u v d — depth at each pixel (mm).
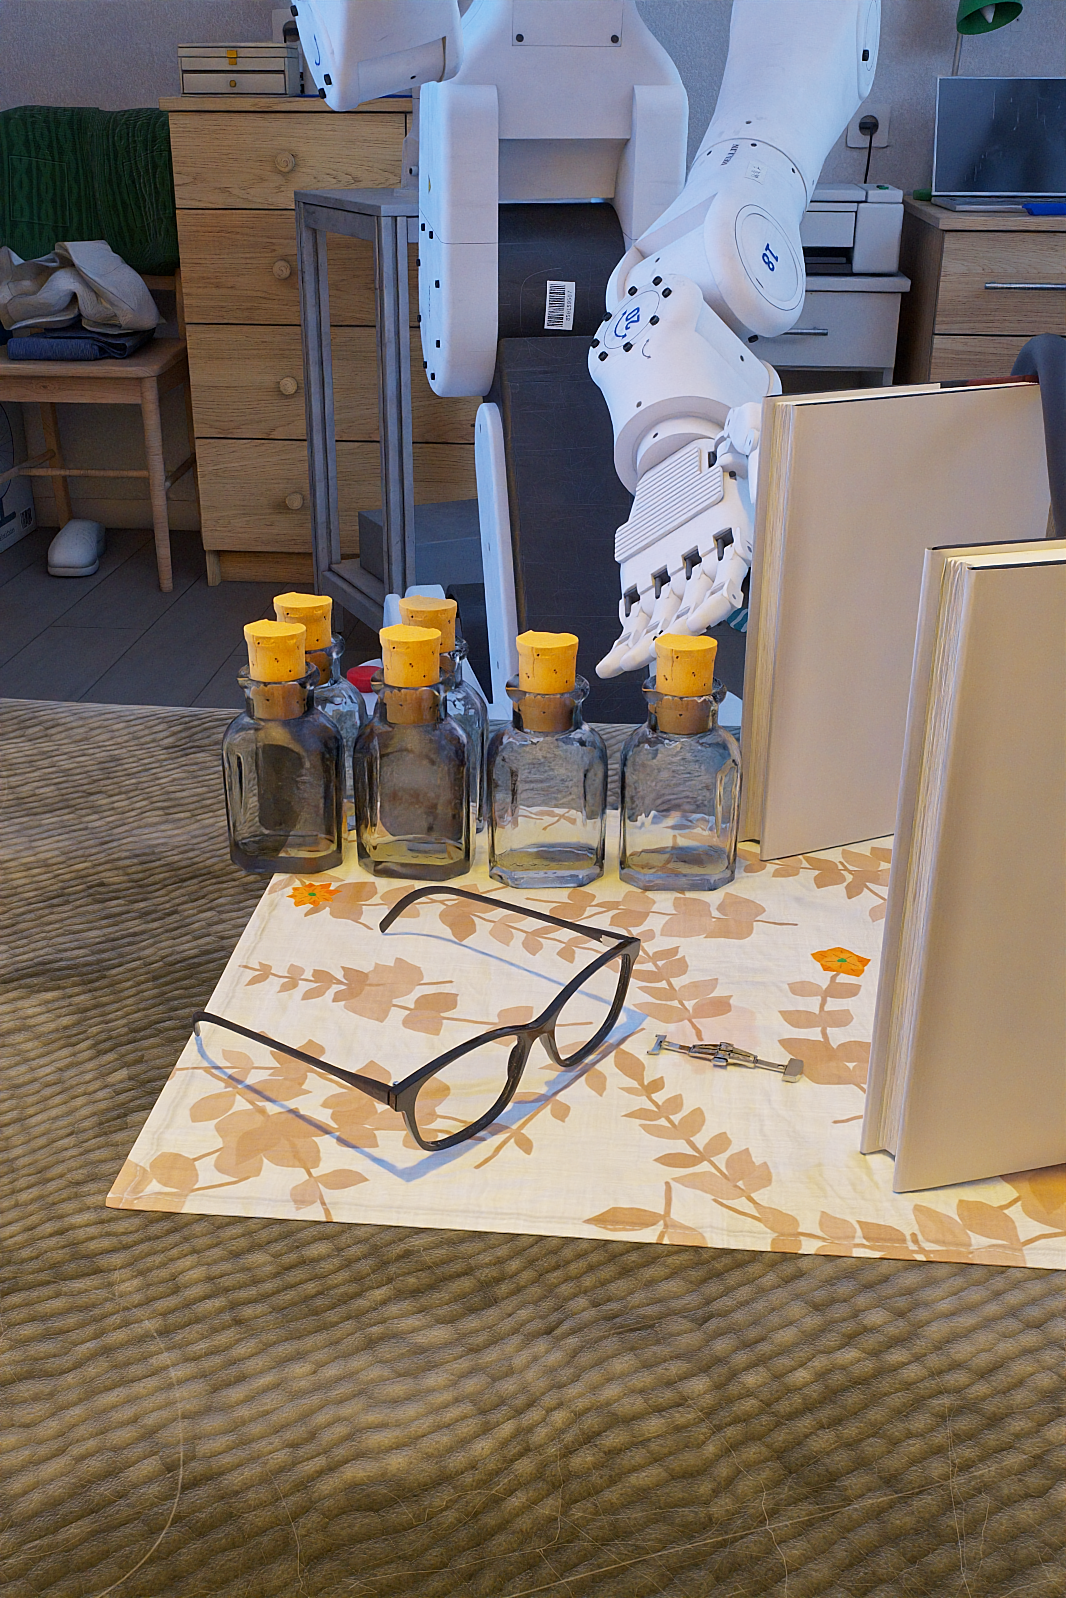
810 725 747
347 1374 464
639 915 720
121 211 3279
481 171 1238
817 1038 627
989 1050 522
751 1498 424
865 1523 417
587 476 1313
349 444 3126
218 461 3164
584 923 713
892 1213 530
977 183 3005
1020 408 729
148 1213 531
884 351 2992
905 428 706
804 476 694
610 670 775
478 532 2711
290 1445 438
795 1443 441
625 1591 397
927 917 495
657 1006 649
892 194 2904
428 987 662
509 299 1287
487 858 771
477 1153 558
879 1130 555
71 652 2905
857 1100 589
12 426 3541
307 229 2654
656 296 899
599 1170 550
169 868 763
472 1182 544
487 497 1338
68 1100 589
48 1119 579
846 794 773
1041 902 503
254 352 3070
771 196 961
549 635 717
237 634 3003
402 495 2526
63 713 934
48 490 3697
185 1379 461
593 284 1296
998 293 2782
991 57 3155
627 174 1280
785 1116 579
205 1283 500
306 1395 456
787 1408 453
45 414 3478
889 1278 503
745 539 795
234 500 3194
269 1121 575
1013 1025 520
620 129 1258
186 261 3012
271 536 3217
